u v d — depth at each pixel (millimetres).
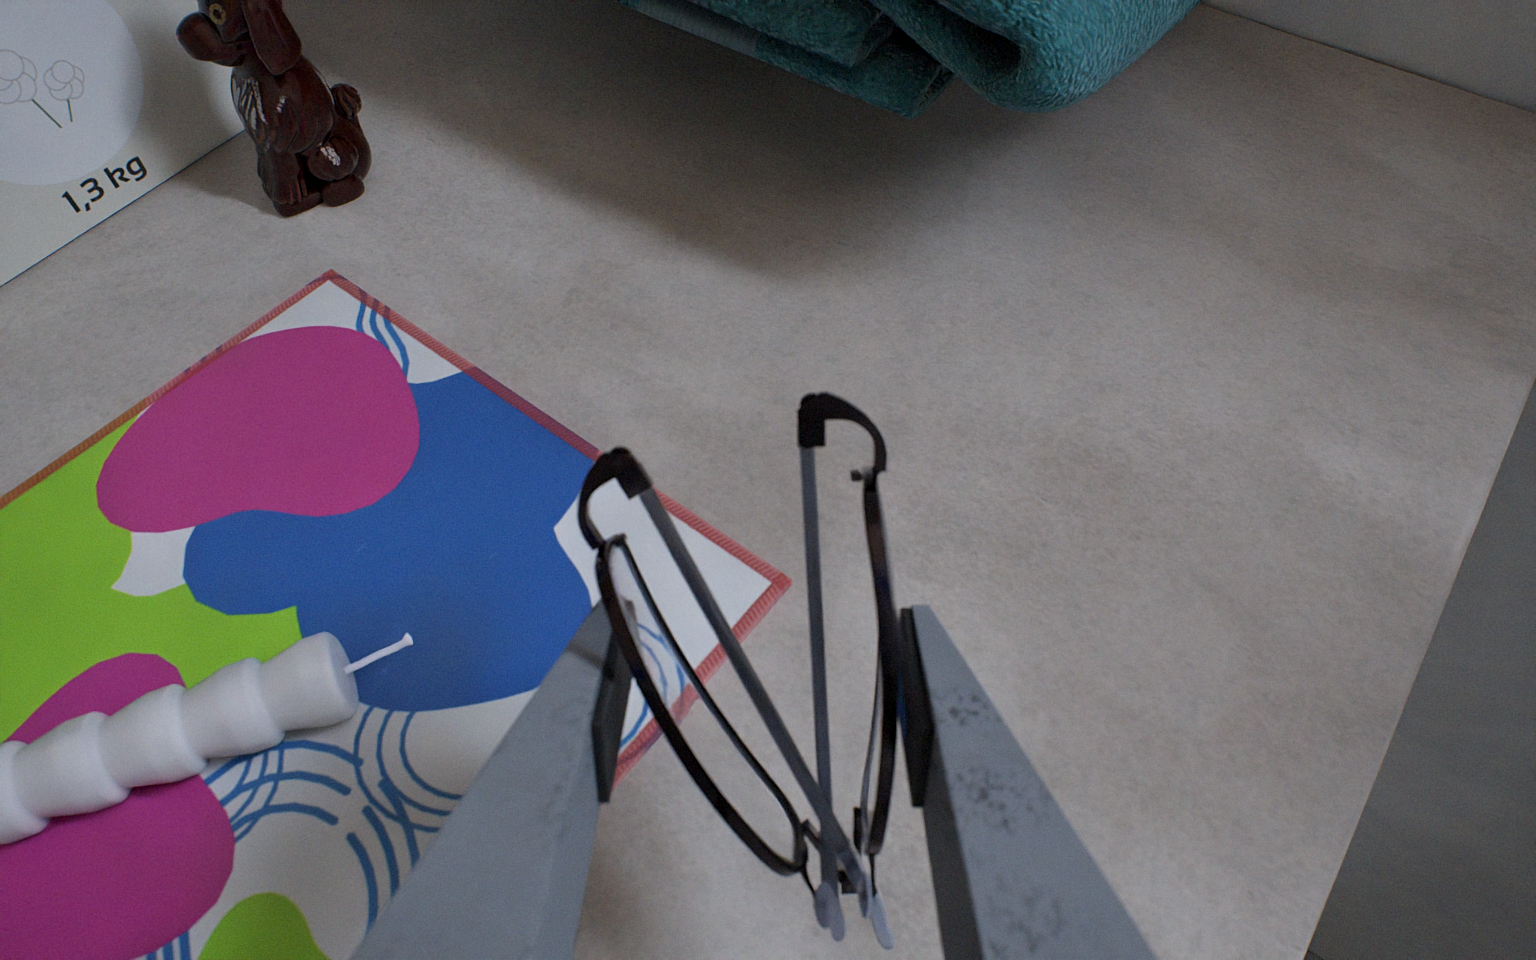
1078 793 261
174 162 407
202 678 280
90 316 365
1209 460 321
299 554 302
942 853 148
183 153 408
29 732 271
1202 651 283
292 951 239
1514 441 530
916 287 367
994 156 409
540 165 410
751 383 342
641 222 390
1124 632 287
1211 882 248
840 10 302
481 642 285
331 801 260
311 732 270
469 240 385
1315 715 272
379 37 466
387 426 330
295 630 288
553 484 316
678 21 337
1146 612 291
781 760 267
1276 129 417
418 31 468
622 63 451
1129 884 248
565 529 306
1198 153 409
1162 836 254
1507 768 698
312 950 239
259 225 392
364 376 343
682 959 240
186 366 351
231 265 380
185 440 328
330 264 379
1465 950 881
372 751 267
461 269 376
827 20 303
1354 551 301
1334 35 451
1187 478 317
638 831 257
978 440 327
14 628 290
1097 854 252
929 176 403
